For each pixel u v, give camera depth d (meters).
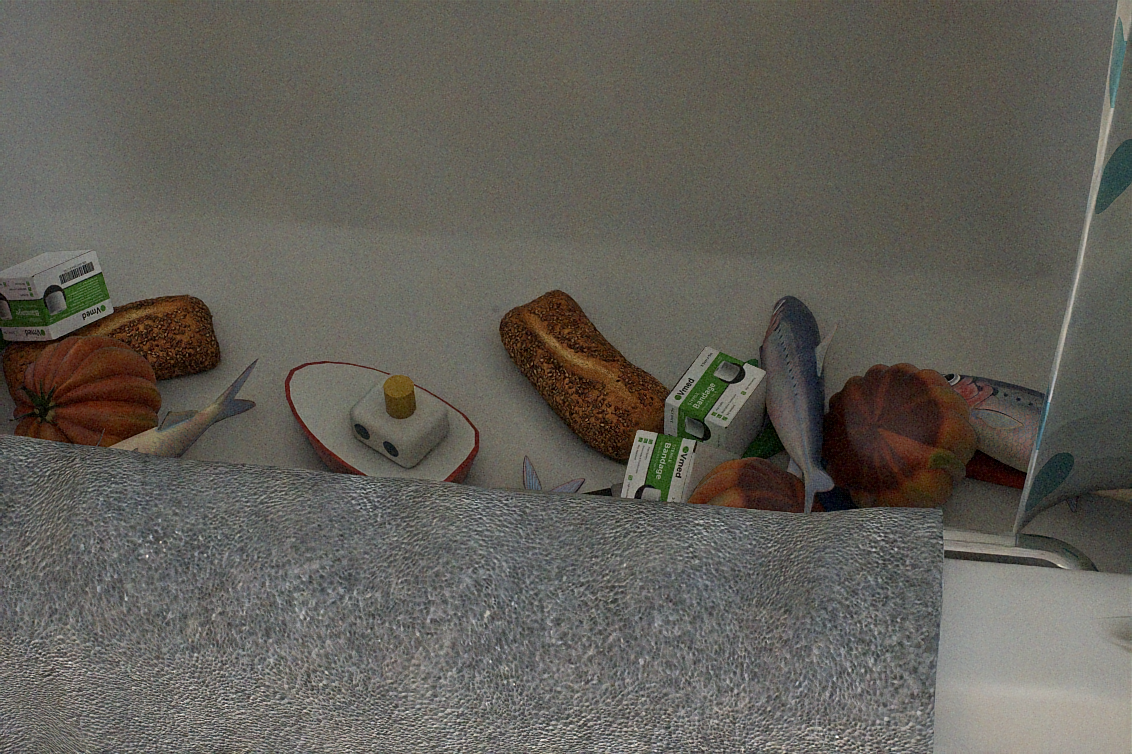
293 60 1.559
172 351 1.544
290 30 1.544
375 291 1.600
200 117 1.595
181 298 1.565
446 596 0.914
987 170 1.541
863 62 1.503
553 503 0.954
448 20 1.523
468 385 1.550
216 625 0.925
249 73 1.569
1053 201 1.547
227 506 0.948
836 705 0.899
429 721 0.933
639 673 0.908
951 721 0.920
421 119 1.575
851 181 1.559
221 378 1.560
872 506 1.437
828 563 0.915
